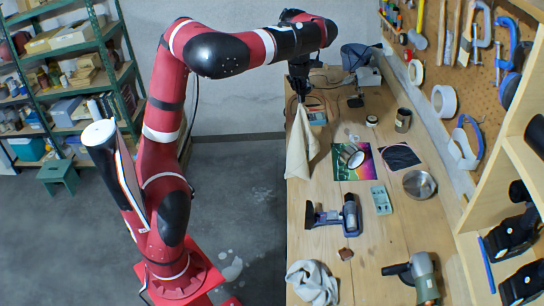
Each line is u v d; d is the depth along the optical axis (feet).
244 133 9.613
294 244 3.530
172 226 2.542
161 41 2.533
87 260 6.884
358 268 3.131
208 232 7.324
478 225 1.890
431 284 2.476
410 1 3.804
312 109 5.487
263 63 2.457
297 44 2.564
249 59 2.292
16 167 9.717
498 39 2.079
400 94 5.171
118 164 2.020
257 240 6.984
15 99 7.843
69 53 8.332
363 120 5.119
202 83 8.686
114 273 6.570
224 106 9.088
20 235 7.580
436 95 3.280
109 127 2.076
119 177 1.921
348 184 4.114
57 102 8.556
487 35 2.091
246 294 5.941
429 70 3.809
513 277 1.349
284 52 2.504
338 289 2.980
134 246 7.173
